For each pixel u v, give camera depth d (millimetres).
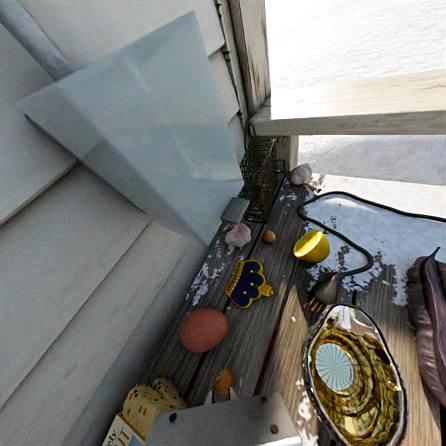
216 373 248
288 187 408
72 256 170
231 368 246
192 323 242
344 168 768
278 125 348
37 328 159
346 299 252
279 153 434
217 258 355
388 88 289
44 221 150
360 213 319
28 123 126
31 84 123
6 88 115
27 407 172
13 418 165
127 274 232
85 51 143
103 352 226
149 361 283
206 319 244
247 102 367
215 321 245
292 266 301
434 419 174
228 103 323
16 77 118
